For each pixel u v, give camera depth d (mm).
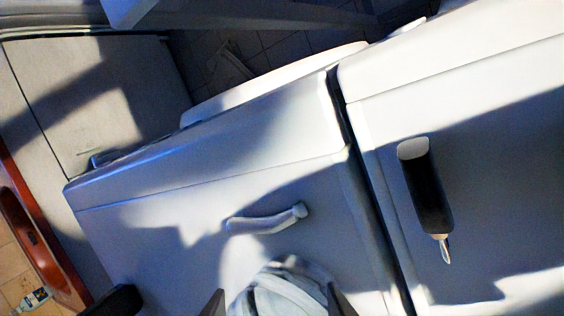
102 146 1049
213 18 264
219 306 99
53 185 906
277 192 234
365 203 201
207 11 254
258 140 224
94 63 1084
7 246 1167
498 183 147
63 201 920
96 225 496
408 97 155
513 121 134
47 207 882
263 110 212
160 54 1329
